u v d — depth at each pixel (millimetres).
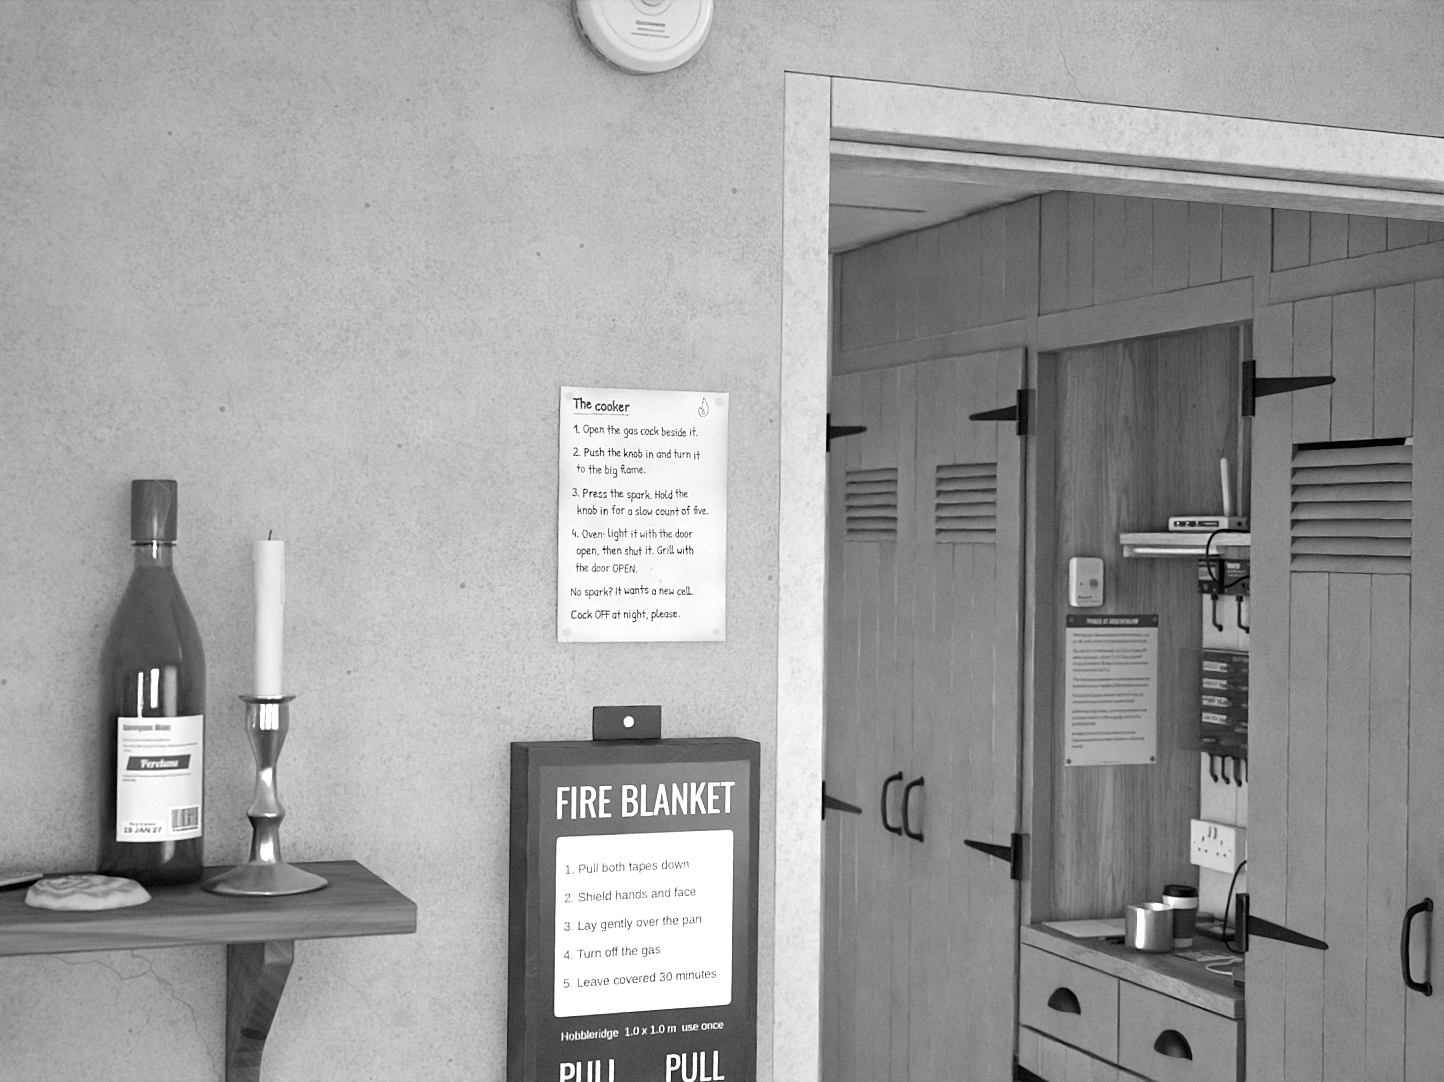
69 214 1597
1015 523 4137
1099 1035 3827
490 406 1717
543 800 1680
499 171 1719
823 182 1824
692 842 1727
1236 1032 3438
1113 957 3782
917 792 4518
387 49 1685
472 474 1712
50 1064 1594
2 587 1580
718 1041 1736
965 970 4306
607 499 1751
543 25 1732
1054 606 4133
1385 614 3107
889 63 1847
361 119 1677
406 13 1690
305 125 1661
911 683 4551
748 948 1745
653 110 1767
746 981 1745
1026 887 4115
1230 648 4151
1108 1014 3799
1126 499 4192
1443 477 2994
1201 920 4093
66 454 1597
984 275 4312
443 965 1704
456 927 1708
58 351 1594
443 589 1703
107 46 1606
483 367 1715
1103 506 4173
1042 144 1903
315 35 1664
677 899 1722
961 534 4359
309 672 1664
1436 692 3003
